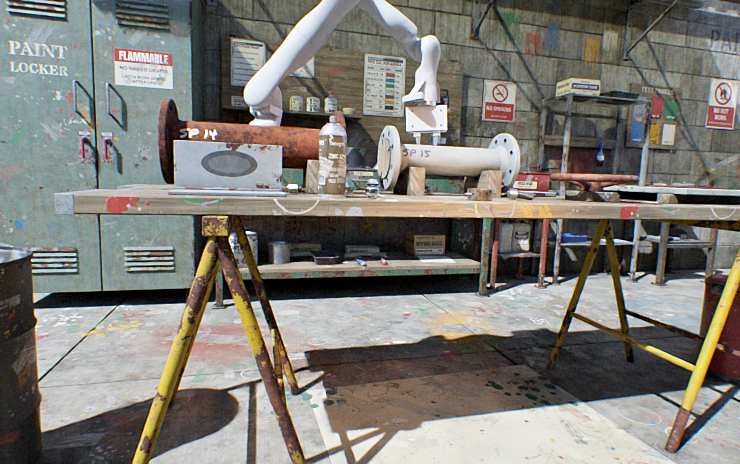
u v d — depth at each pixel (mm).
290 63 1333
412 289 3279
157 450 1298
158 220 2594
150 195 876
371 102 3344
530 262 3898
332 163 1014
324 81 3237
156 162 2554
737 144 4424
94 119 2446
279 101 1429
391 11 1359
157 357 1940
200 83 2895
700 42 4149
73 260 2494
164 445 1323
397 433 1426
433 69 1447
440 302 2950
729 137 4385
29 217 2420
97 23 2394
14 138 2358
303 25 1300
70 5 2352
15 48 2311
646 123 3652
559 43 3758
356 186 2795
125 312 2528
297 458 1044
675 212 1225
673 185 3794
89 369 1802
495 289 3343
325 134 1010
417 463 1279
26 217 2416
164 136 1070
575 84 3500
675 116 4149
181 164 1013
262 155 1063
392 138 1267
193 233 2654
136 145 2516
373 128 3377
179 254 2647
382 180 1379
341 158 1022
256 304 2770
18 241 2420
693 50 4139
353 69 3282
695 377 1371
